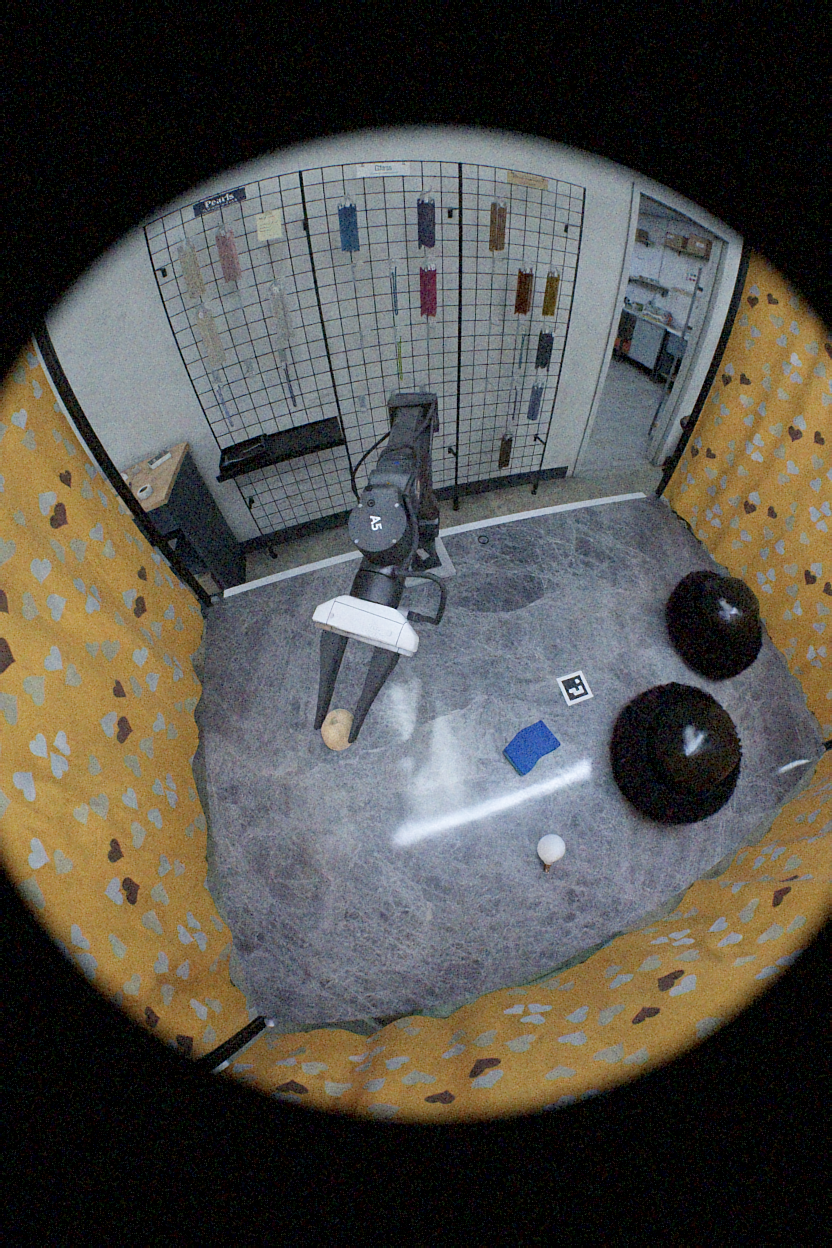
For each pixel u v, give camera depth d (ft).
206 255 2.368
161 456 4.086
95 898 0.798
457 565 3.004
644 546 3.124
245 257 2.639
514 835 1.892
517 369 5.336
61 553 1.208
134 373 3.198
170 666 2.066
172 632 2.305
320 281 3.319
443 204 2.698
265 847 1.845
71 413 1.121
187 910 1.344
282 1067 0.735
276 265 2.908
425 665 2.515
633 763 1.787
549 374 5.543
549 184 2.421
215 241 2.253
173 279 2.254
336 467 6.007
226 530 5.851
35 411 0.855
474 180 2.380
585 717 2.269
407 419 1.557
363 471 6.276
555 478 7.896
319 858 1.828
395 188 2.370
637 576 2.920
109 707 1.400
